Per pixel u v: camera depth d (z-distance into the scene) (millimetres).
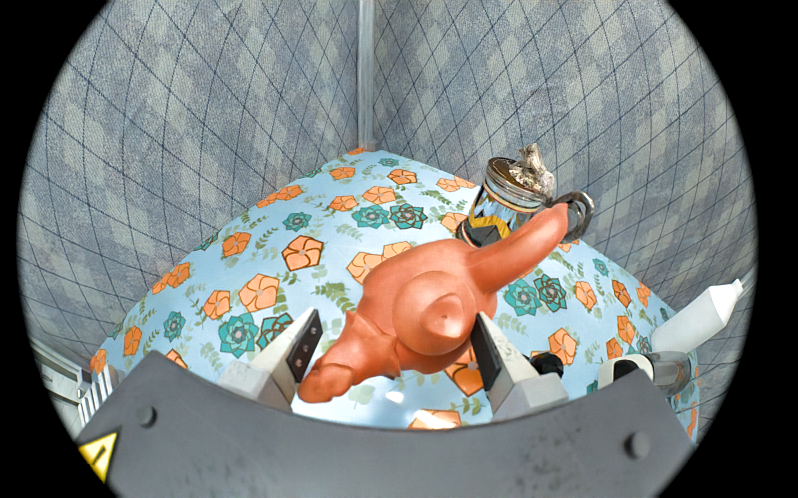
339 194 419
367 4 276
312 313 89
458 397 188
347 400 184
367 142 551
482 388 192
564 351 210
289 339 70
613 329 219
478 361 75
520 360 56
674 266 192
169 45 103
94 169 92
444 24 266
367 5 278
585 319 239
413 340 82
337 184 444
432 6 246
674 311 206
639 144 177
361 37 348
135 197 172
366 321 90
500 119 344
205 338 206
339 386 69
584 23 120
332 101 419
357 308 107
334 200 405
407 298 85
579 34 141
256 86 264
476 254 97
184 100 177
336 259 310
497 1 181
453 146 446
